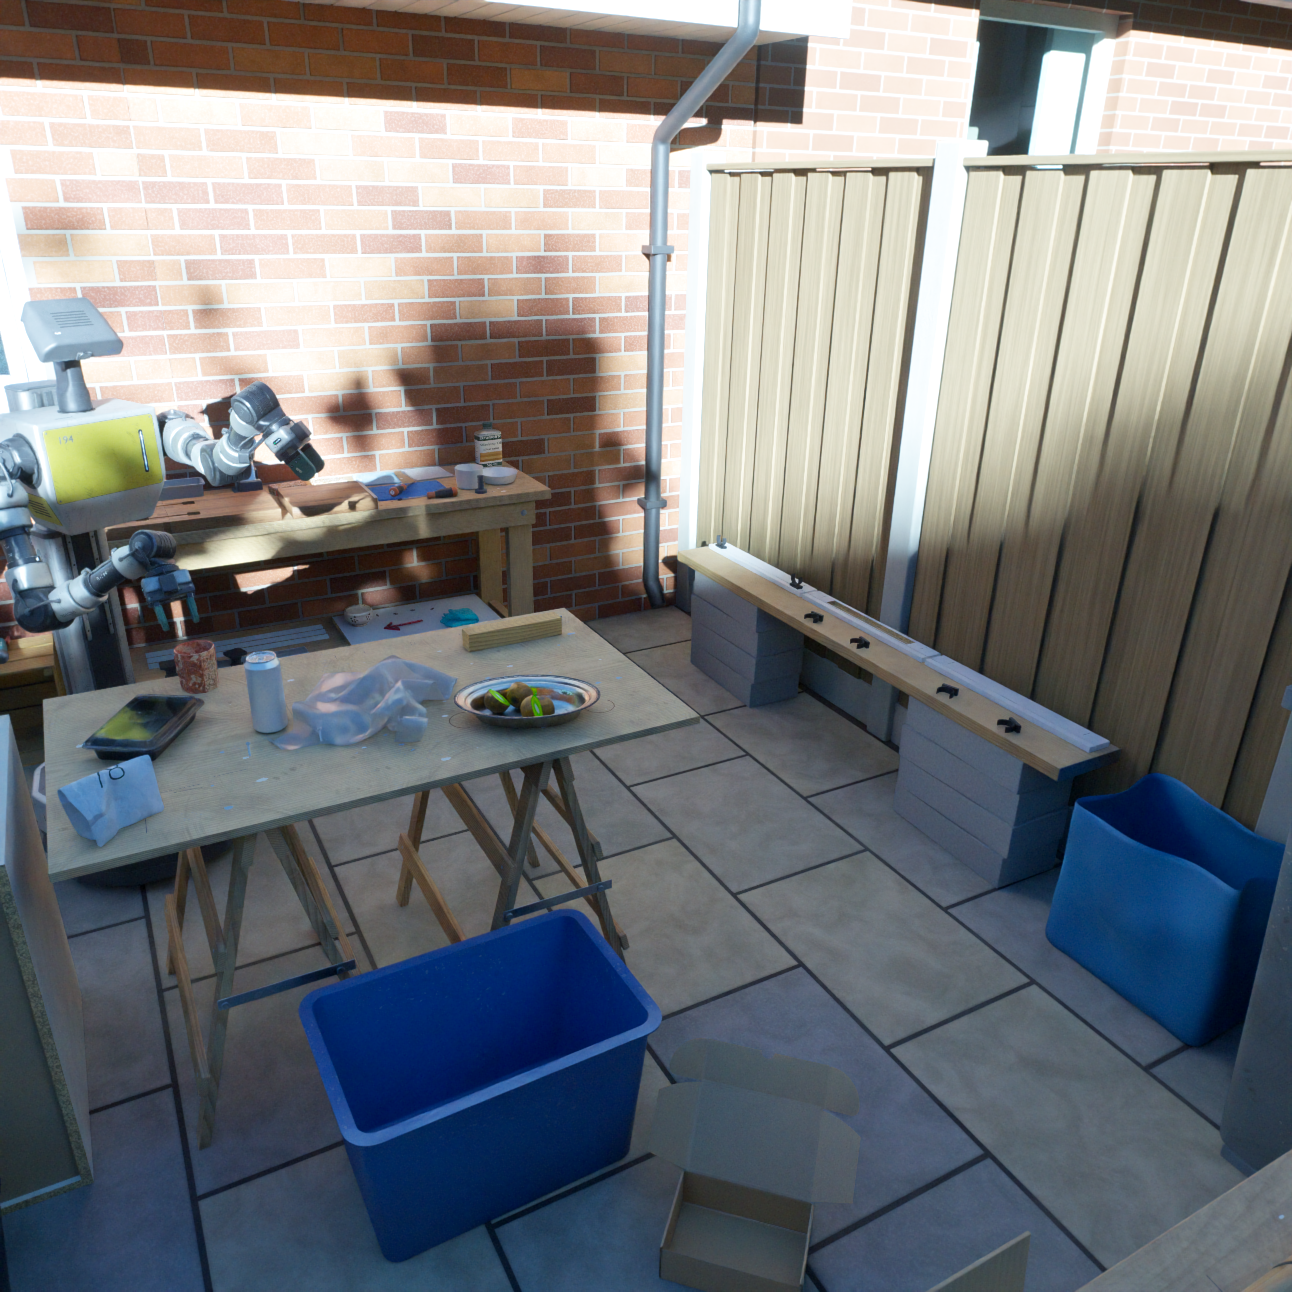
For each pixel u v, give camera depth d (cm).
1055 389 270.2
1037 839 279.2
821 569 372.5
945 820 294.2
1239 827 239.6
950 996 242.4
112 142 306.0
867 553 348.5
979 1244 185.0
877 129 428.8
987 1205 192.2
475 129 353.1
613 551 442.4
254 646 361.1
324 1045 179.1
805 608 348.7
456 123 349.5
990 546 299.7
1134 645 264.4
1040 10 455.3
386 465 381.0
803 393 363.4
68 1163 190.6
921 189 299.9
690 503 440.8
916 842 300.0
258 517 320.5
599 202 383.2
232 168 323.1
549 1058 221.9
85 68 296.7
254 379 348.7
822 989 243.7
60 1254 180.2
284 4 313.9
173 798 182.4
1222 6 494.4
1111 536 263.3
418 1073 206.0
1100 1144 205.1
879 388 328.9
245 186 326.7
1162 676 257.6
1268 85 528.7
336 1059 195.5
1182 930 224.1
